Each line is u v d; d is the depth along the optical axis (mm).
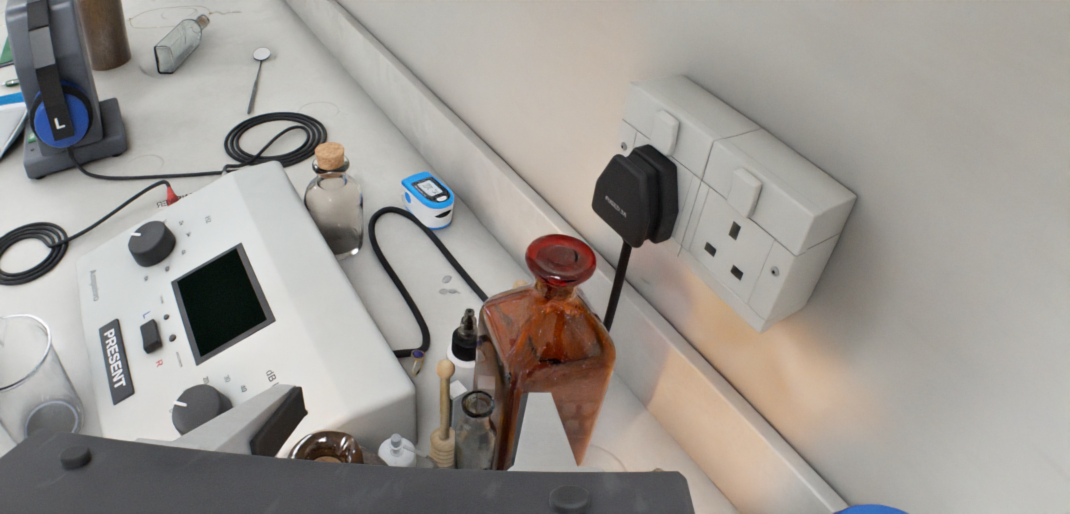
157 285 521
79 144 689
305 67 938
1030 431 281
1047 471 275
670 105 386
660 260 504
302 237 547
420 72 765
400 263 647
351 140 801
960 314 305
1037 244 260
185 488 99
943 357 319
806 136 360
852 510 290
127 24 1027
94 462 104
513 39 582
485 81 645
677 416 513
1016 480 292
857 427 383
